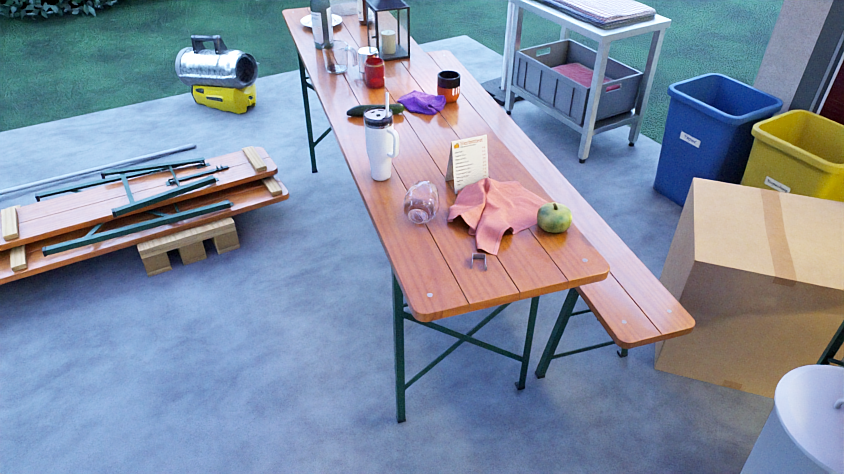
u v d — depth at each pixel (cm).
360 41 262.2
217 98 369.6
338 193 306.9
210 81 366.6
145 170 284.3
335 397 208.2
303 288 251.3
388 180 174.8
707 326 199.1
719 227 199.1
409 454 191.1
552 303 244.7
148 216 261.8
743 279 184.4
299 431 197.5
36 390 210.0
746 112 282.9
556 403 206.5
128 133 356.0
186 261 261.8
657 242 276.2
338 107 211.8
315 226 285.0
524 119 371.3
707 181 221.1
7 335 230.2
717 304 192.8
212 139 350.6
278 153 338.2
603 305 177.2
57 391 209.7
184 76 369.4
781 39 268.9
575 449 192.6
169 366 218.6
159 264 255.9
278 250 270.9
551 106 336.0
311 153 315.1
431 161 183.3
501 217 156.6
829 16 248.9
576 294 192.3
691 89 287.8
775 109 263.3
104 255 267.8
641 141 350.1
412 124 202.0
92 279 255.3
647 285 184.1
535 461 189.2
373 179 175.2
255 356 222.4
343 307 242.6
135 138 351.3
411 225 157.8
